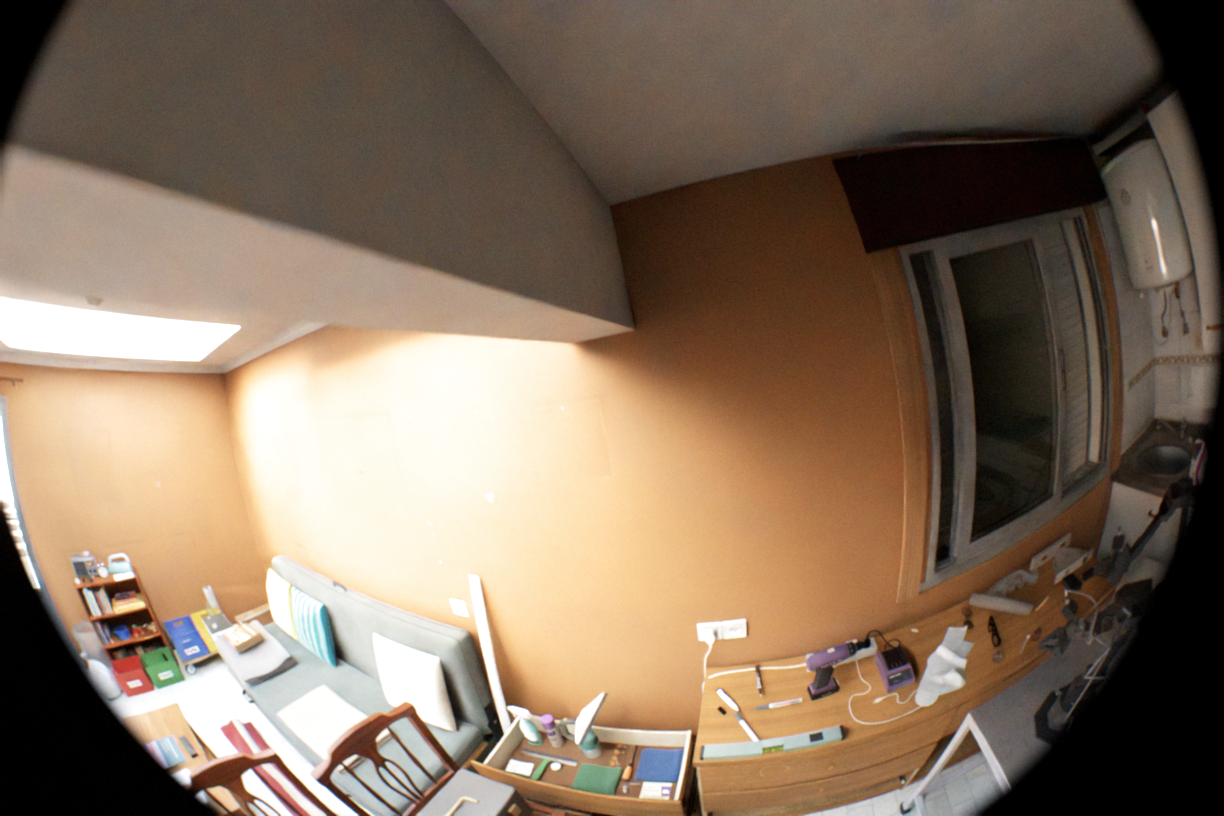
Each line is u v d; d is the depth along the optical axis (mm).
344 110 200
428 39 310
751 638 860
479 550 1188
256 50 118
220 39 90
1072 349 634
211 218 115
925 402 789
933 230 735
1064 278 669
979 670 284
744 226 1008
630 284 1100
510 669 1107
